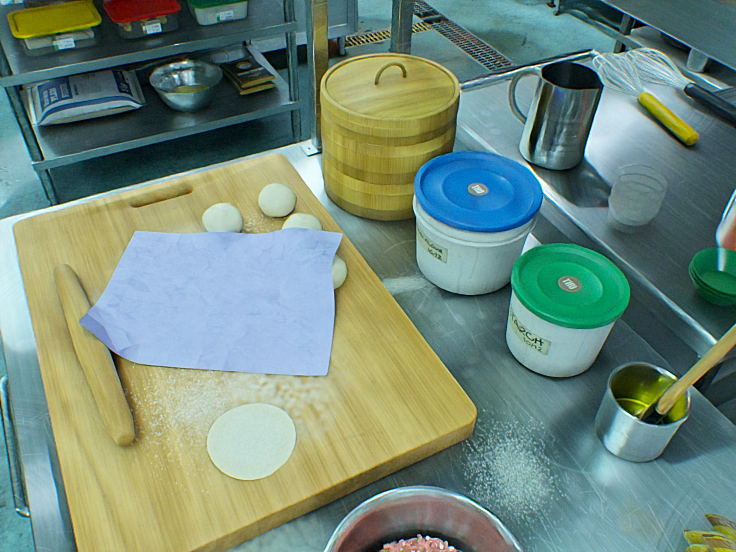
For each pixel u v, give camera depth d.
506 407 0.720
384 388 0.699
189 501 0.604
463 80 1.166
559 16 3.585
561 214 0.894
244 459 0.633
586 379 0.749
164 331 0.750
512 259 0.817
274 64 3.126
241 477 0.620
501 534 0.551
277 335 0.748
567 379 0.749
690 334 0.754
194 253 0.845
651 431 0.632
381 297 0.796
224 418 0.667
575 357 0.720
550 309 0.692
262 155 1.064
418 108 0.859
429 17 3.555
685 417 0.631
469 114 1.070
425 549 0.576
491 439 0.691
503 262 0.808
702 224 0.875
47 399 0.683
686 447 0.688
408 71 0.924
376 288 0.807
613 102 1.105
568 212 0.889
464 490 0.649
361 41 3.341
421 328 0.801
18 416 0.702
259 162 0.997
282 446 0.645
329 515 0.628
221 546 0.591
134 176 2.460
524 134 0.967
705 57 2.719
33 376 0.740
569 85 0.957
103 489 0.611
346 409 0.679
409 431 0.661
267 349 0.733
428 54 3.228
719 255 0.788
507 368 0.759
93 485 0.614
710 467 0.671
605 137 1.026
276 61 3.149
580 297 0.706
